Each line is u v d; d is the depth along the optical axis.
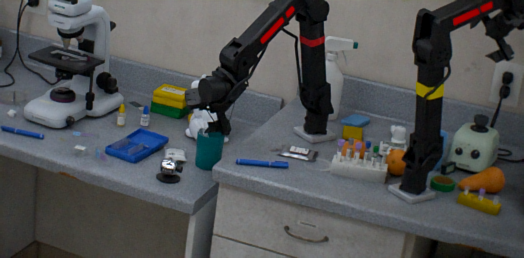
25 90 3.180
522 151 2.831
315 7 2.595
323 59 2.687
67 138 2.859
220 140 2.754
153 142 2.886
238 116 3.163
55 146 2.793
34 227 3.553
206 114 2.930
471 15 2.363
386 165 2.550
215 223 2.584
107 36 3.096
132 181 2.642
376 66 2.986
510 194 2.526
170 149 2.821
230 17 3.133
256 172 2.504
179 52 3.223
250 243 2.557
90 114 3.023
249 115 3.148
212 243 2.599
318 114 2.742
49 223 3.521
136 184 2.630
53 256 3.572
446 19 2.305
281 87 3.114
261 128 2.795
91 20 2.981
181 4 3.188
